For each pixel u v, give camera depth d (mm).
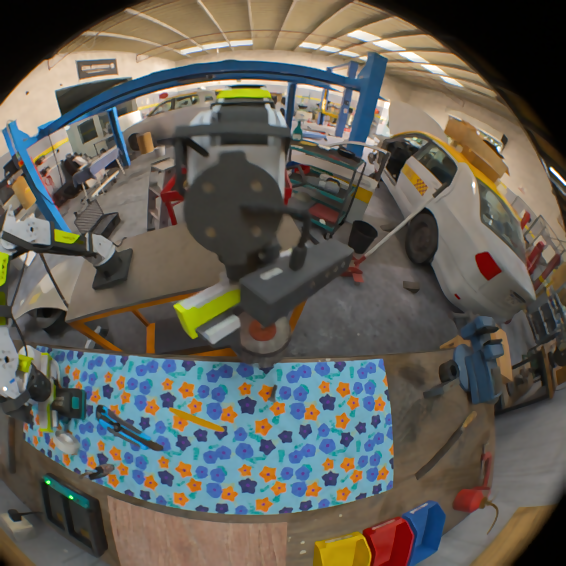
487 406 363
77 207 2507
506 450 357
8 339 151
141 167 3117
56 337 1335
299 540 255
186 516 275
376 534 240
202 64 815
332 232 1793
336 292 1642
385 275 1780
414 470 313
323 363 439
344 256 167
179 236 633
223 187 98
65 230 1786
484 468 258
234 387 410
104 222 1916
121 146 2798
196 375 417
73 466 277
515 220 798
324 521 277
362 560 182
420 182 1445
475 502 161
